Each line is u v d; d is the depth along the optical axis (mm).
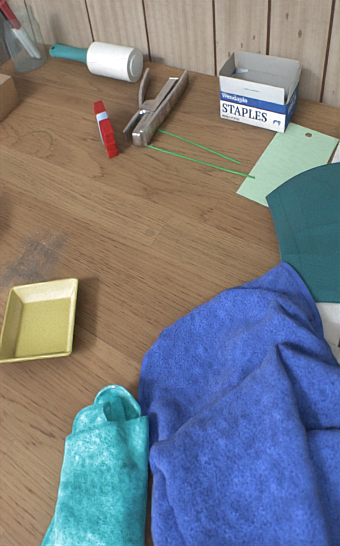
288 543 243
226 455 286
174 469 283
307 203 450
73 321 418
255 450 280
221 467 283
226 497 272
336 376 294
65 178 591
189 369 390
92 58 725
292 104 590
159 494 284
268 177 538
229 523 262
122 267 480
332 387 292
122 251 494
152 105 631
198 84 698
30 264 500
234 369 359
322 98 640
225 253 473
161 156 592
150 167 580
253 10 611
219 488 276
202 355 393
